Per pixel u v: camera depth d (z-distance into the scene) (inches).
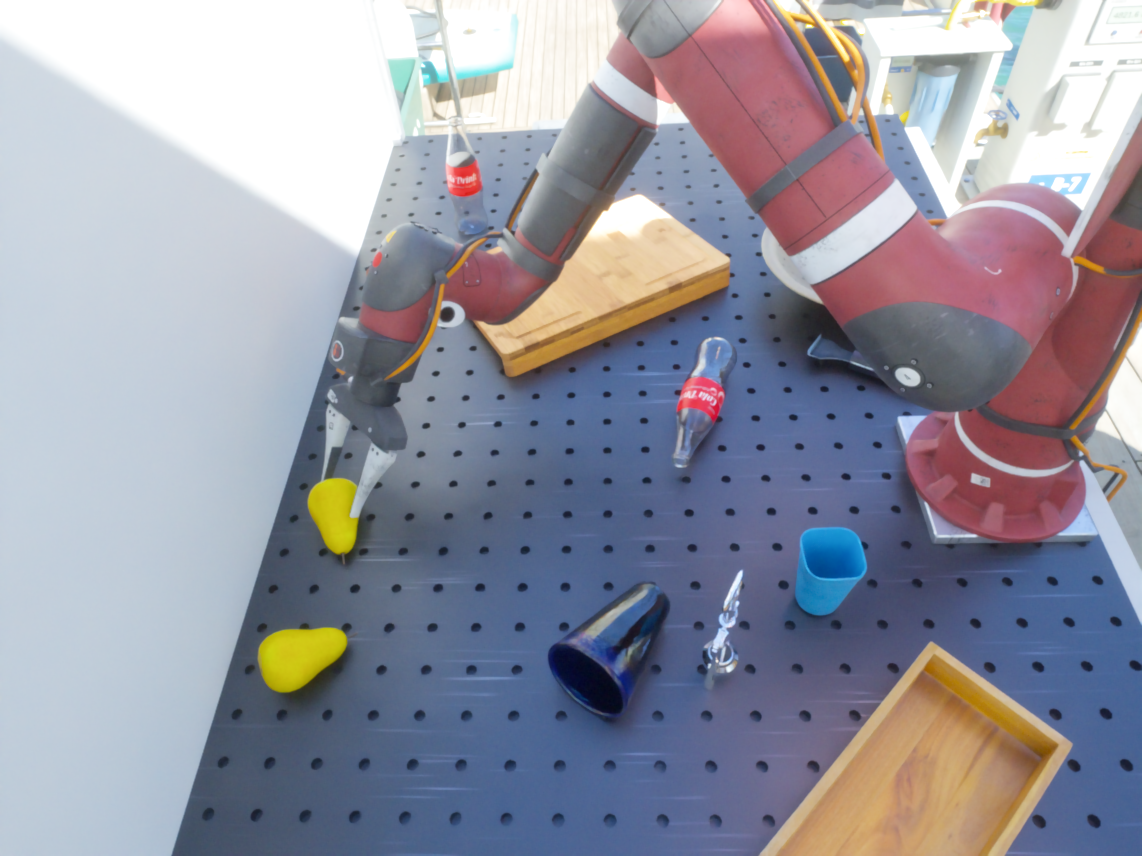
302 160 45.00
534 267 36.67
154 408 30.12
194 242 33.24
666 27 24.88
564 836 29.97
